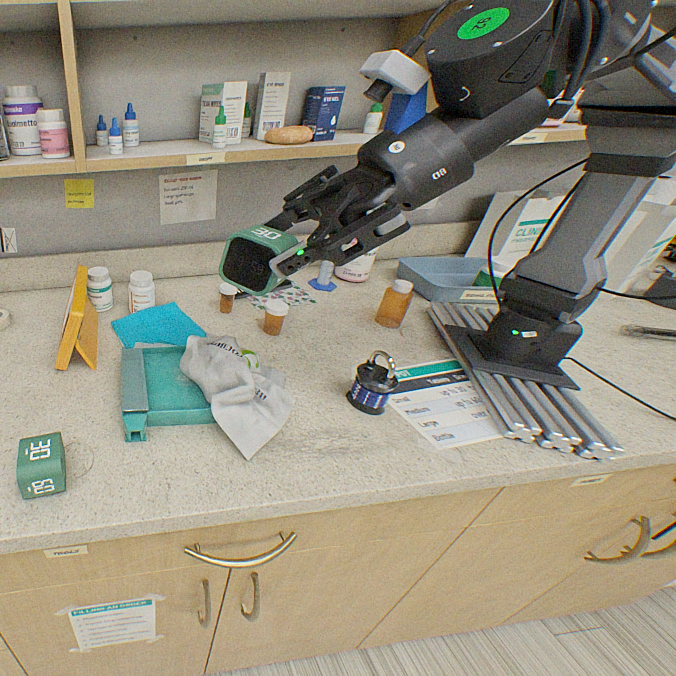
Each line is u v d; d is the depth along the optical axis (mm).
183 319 747
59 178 798
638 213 699
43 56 672
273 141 634
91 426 525
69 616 557
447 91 242
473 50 215
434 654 892
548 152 888
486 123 247
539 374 531
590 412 508
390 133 278
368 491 425
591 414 471
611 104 362
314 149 606
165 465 465
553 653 884
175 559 494
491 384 525
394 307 681
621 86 333
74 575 487
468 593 710
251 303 808
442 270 879
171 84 718
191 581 539
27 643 602
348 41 711
